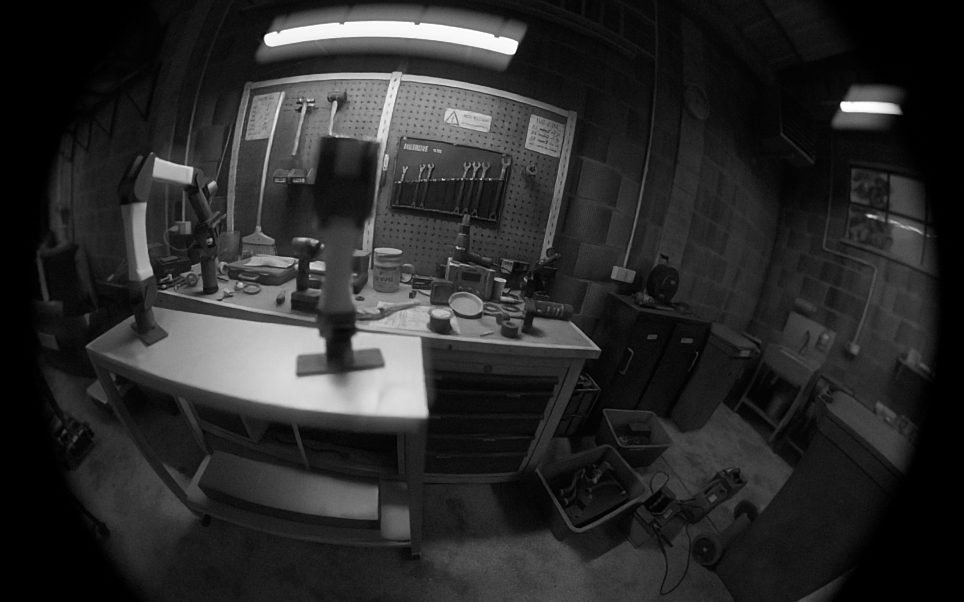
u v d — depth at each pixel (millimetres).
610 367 1496
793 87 1002
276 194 1081
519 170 1265
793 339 1555
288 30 513
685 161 1374
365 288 1042
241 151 930
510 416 939
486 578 664
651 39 1018
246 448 874
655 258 1627
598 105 1207
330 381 435
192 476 551
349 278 395
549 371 906
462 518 934
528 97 1157
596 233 1500
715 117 1276
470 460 1033
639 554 732
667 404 1727
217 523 453
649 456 1246
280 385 378
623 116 1244
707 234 1638
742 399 1819
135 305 262
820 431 339
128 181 173
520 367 878
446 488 1082
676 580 542
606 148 1314
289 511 524
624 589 573
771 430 1514
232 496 453
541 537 871
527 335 900
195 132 792
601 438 1445
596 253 1545
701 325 1475
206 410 754
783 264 1742
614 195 1427
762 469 1072
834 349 1011
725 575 429
